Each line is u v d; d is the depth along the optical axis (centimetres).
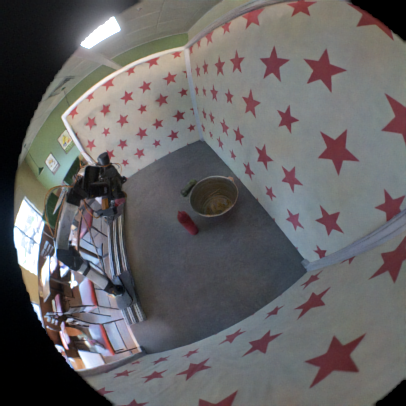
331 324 12.6
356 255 26.9
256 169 61.1
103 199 32.3
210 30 18.8
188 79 62.1
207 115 77.1
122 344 61.4
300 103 24.1
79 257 19.8
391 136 10.6
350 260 27.9
